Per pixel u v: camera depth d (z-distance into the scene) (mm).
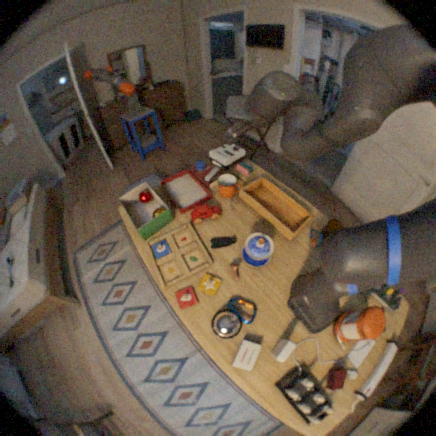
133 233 682
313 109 270
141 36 1451
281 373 364
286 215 696
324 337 414
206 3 1026
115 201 1810
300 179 1915
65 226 1627
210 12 1162
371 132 158
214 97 2765
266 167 2046
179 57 2150
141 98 2029
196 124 2869
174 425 566
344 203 1663
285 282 545
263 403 304
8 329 469
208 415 645
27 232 861
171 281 548
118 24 1033
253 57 1457
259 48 1300
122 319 1079
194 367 891
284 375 358
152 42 1649
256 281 555
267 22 933
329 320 395
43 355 695
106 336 980
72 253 1409
